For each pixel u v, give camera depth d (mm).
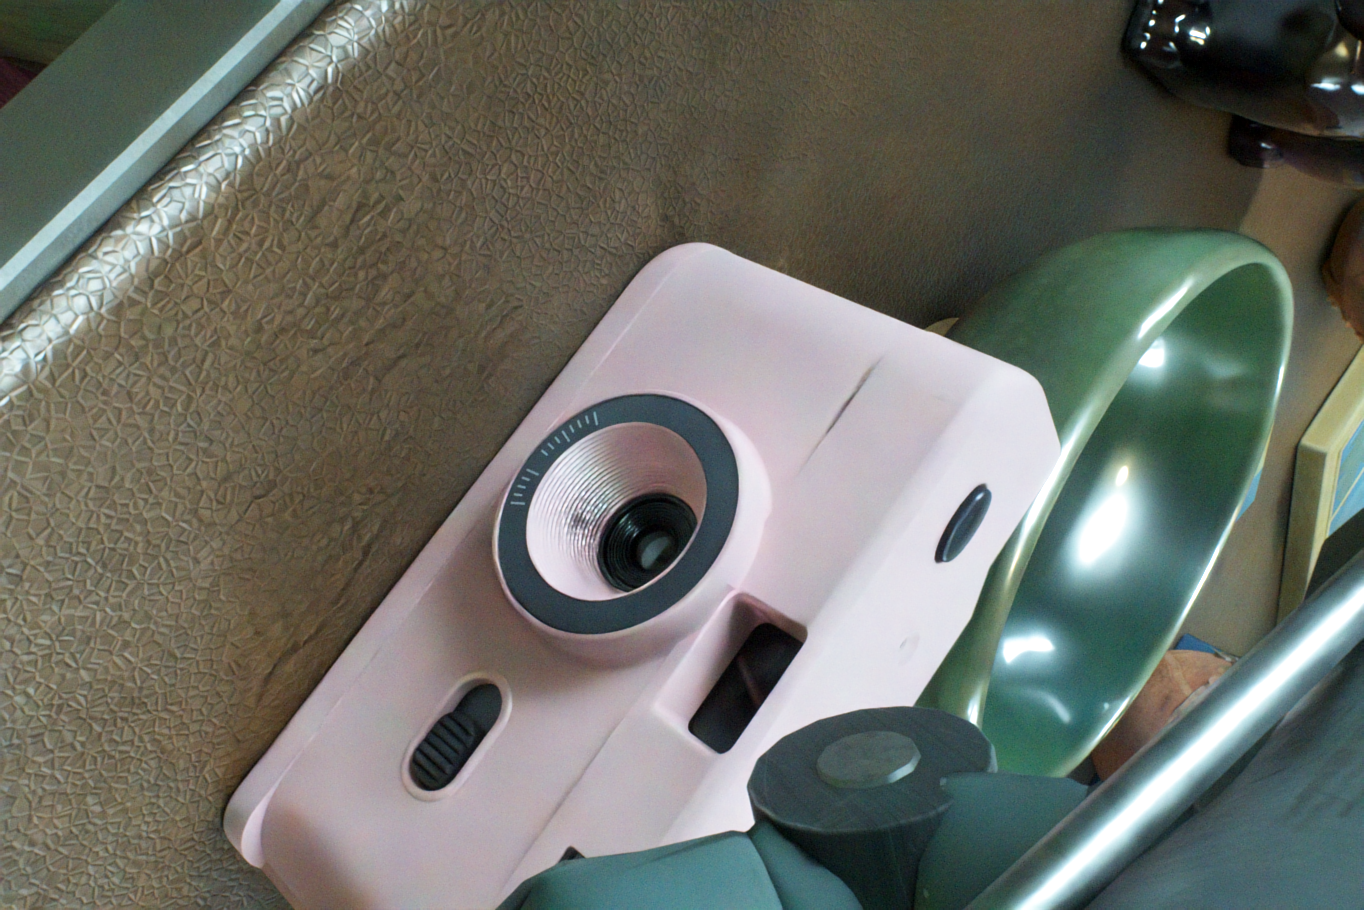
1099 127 280
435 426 168
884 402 158
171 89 131
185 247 132
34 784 145
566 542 166
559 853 145
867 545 149
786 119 197
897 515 150
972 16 224
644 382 175
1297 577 622
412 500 171
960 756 84
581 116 165
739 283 178
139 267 130
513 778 153
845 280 228
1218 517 287
